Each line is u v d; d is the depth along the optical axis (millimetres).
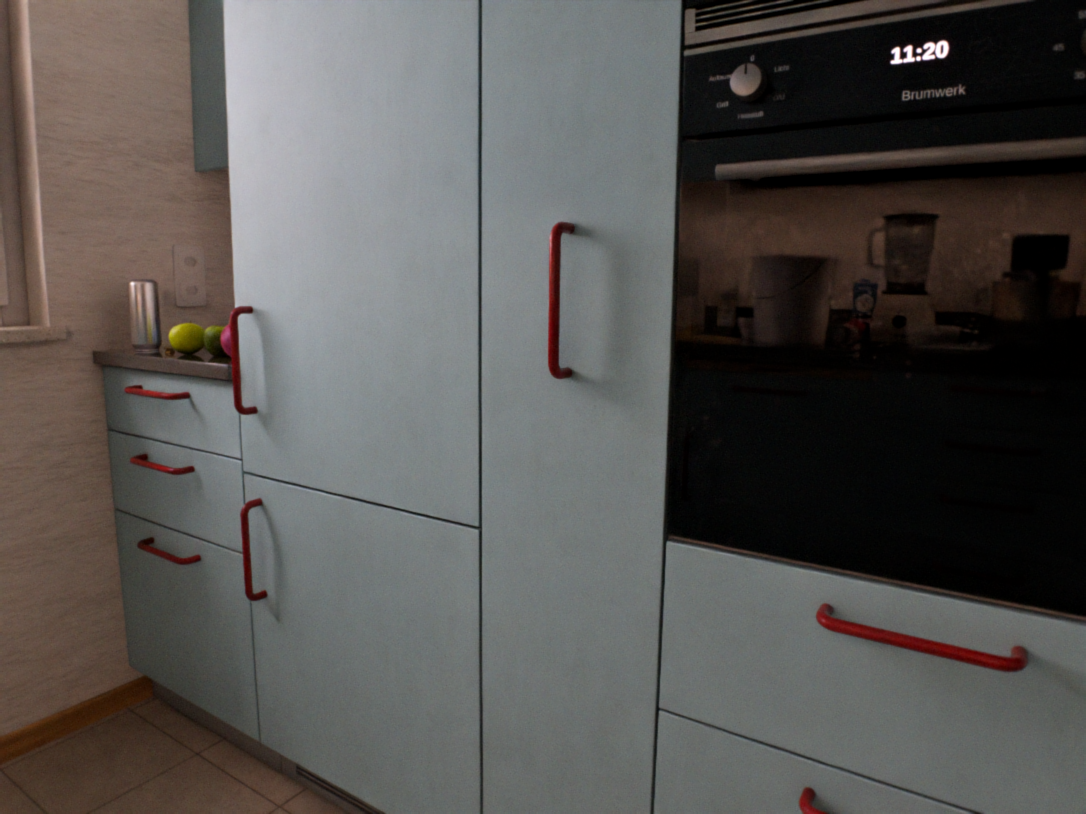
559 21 920
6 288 1581
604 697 1008
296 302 1271
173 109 1783
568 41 916
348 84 1139
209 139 1794
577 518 997
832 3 750
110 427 1710
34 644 1622
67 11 1555
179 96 1793
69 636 1687
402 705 1246
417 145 1075
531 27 943
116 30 1647
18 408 1555
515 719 1105
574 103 922
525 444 1031
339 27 1135
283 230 1268
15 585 1579
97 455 1709
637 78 871
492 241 1020
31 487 1591
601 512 975
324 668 1356
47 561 1632
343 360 1221
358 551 1260
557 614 1036
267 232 1293
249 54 1265
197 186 1859
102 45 1625
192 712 1760
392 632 1237
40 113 1534
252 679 1499
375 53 1100
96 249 1663
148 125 1735
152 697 1859
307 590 1355
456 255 1059
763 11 781
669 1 837
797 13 761
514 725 1108
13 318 1616
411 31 1056
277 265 1288
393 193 1113
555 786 1077
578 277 950
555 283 922
